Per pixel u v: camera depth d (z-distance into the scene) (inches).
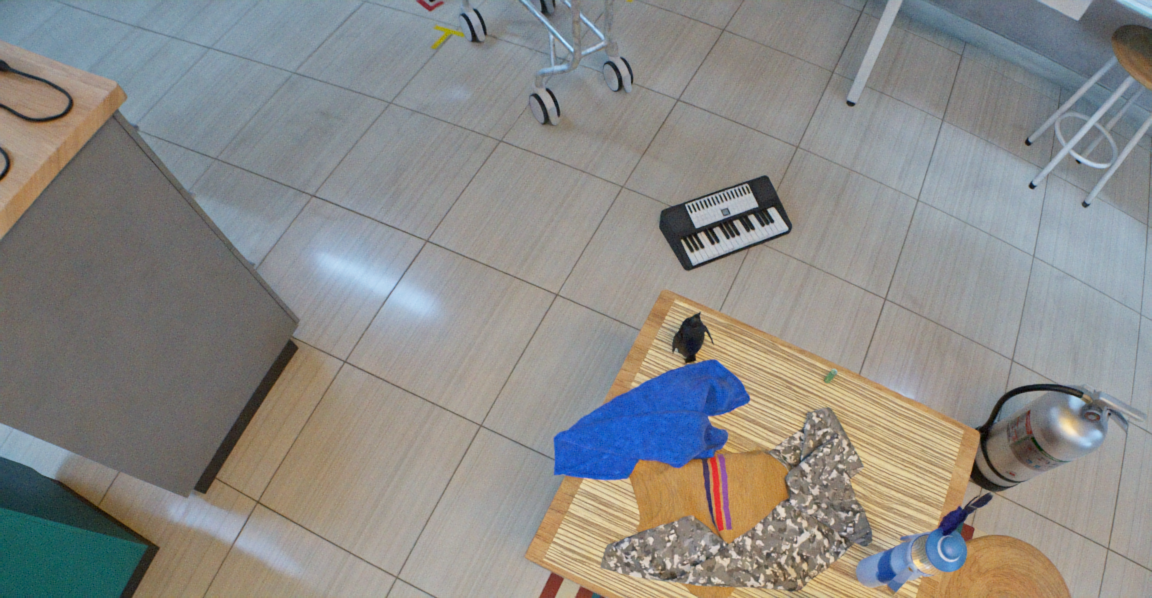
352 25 81.02
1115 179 82.33
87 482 59.30
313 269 68.43
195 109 75.08
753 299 70.79
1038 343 72.11
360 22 81.28
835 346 69.75
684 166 76.00
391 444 62.96
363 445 62.72
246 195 71.09
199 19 80.69
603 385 66.41
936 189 78.10
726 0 86.82
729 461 37.99
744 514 37.49
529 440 64.07
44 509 44.68
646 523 37.95
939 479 40.23
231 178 71.77
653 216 73.33
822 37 85.75
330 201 71.37
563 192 73.58
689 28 84.17
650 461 38.65
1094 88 84.64
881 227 75.36
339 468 61.84
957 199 77.91
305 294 67.42
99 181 35.39
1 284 31.99
